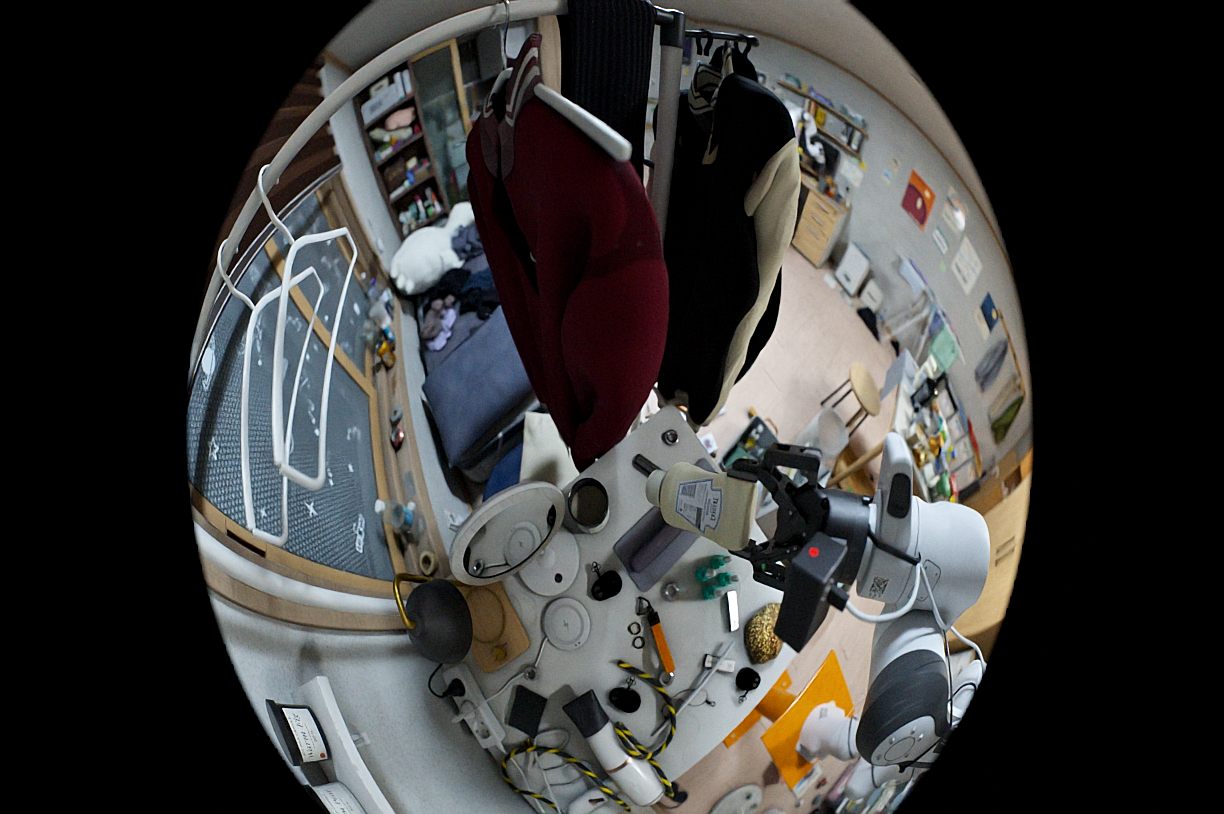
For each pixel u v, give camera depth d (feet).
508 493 0.912
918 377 2.247
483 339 3.835
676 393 2.513
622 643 1.490
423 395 4.179
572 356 0.899
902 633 0.297
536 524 1.163
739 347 1.572
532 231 0.901
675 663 1.422
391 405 2.994
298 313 1.235
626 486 1.892
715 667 1.343
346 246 2.608
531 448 3.512
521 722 1.224
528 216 0.841
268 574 0.256
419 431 3.387
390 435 2.660
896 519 0.384
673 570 1.665
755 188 0.829
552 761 1.124
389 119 2.951
